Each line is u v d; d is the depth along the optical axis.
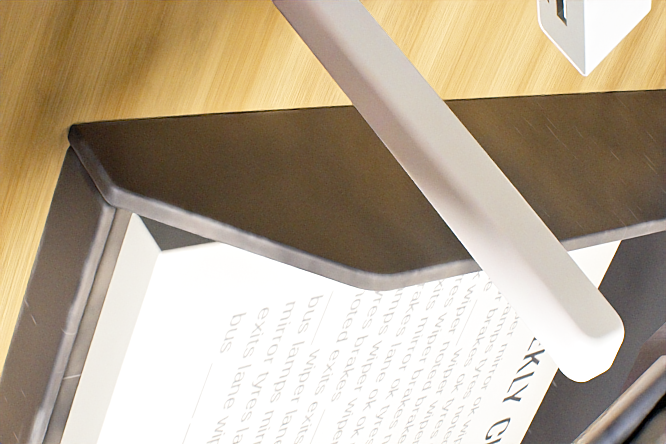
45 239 0.373
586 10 0.454
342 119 0.433
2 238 0.367
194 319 0.410
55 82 0.349
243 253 0.409
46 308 0.375
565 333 0.275
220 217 0.364
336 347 0.477
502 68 0.494
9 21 0.328
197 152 0.380
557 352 0.278
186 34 0.373
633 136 0.540
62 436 0.425
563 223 0.457
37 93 0.347
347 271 0.377
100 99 0.364
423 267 0.396
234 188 0.377
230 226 0.364
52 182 0.369
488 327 0.552
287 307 0.442
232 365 0.438
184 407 0.432
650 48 0.566
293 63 0.412
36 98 0.348
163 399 0.422
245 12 0.385
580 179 0.488
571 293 0.281
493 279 0.289
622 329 0.280
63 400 0.417
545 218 0.453
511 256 0.284
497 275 0.287
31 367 0.383
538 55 0.506
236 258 0.408
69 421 0.421
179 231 0.393
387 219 0.404
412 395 0.538
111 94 0.366
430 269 0.397
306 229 0.380
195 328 0.413
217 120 0.397
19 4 0.327
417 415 0.551
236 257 0.408
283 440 0.487
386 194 0.414
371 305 0.478
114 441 0.416
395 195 0.416
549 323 0.278
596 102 0.545
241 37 0.389
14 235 0.369
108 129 0.367
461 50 0.469
